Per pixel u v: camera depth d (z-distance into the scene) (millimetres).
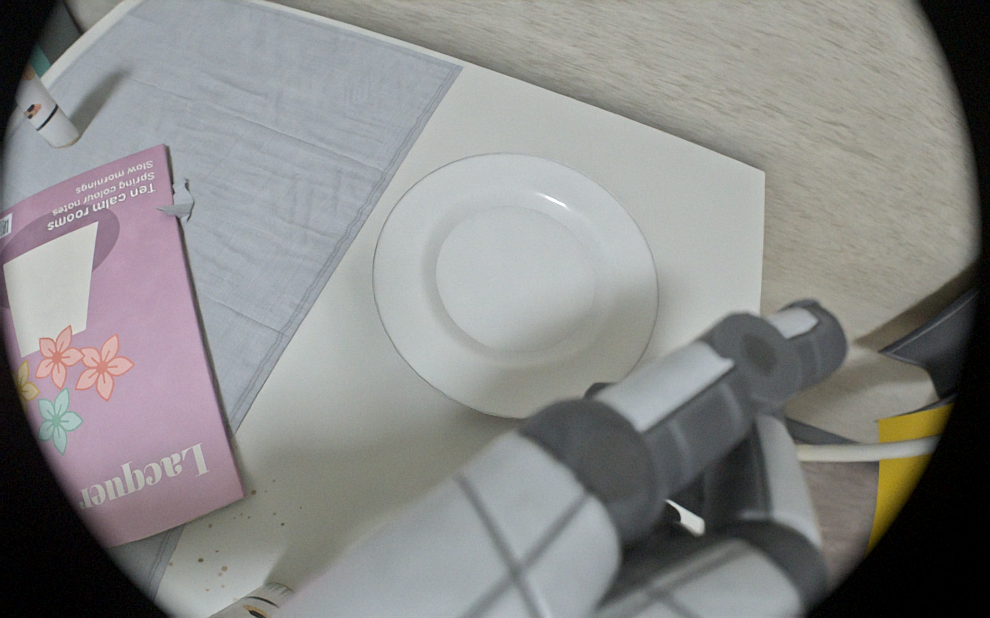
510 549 57
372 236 314
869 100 301
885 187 356
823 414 823
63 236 276
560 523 62
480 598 51
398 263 287
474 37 399
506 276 305
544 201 332
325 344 274
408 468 245
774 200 426
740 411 86
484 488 68
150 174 309
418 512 68
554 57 387
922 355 459
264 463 236
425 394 266
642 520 70
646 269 305
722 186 375
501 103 392
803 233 446
